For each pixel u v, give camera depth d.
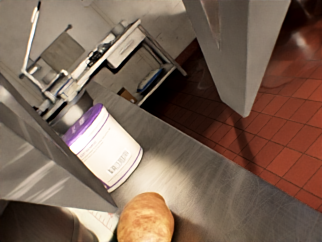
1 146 0.059
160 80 4.111
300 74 2.360
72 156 0.087
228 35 0.083
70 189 0.076
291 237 0.288
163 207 0.411
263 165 1.958
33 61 4.064
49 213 0.229
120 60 3.954
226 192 0.397
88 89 2.142
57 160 0.071
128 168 0.641
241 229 0.337
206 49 0.096
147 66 4.677
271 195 0.340
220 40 0.087
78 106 1.300
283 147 1.942
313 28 2.703
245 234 0.329
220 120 2.747
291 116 2.094
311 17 2.872
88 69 4.011
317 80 2.161
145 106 4.644
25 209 0.211
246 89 0.089
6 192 0.066
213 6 0.087
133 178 0.624
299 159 1.779
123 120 0.970
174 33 4.694
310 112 1.986
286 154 1.881
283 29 3.120
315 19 2.790
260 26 0.076
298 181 1.675
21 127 0.064
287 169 1.791
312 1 3.093
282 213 0.314
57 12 4.309
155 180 0.553
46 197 0.073
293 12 3.233
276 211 0.321
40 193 0.071
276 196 0.334
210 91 3.337
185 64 4.688
